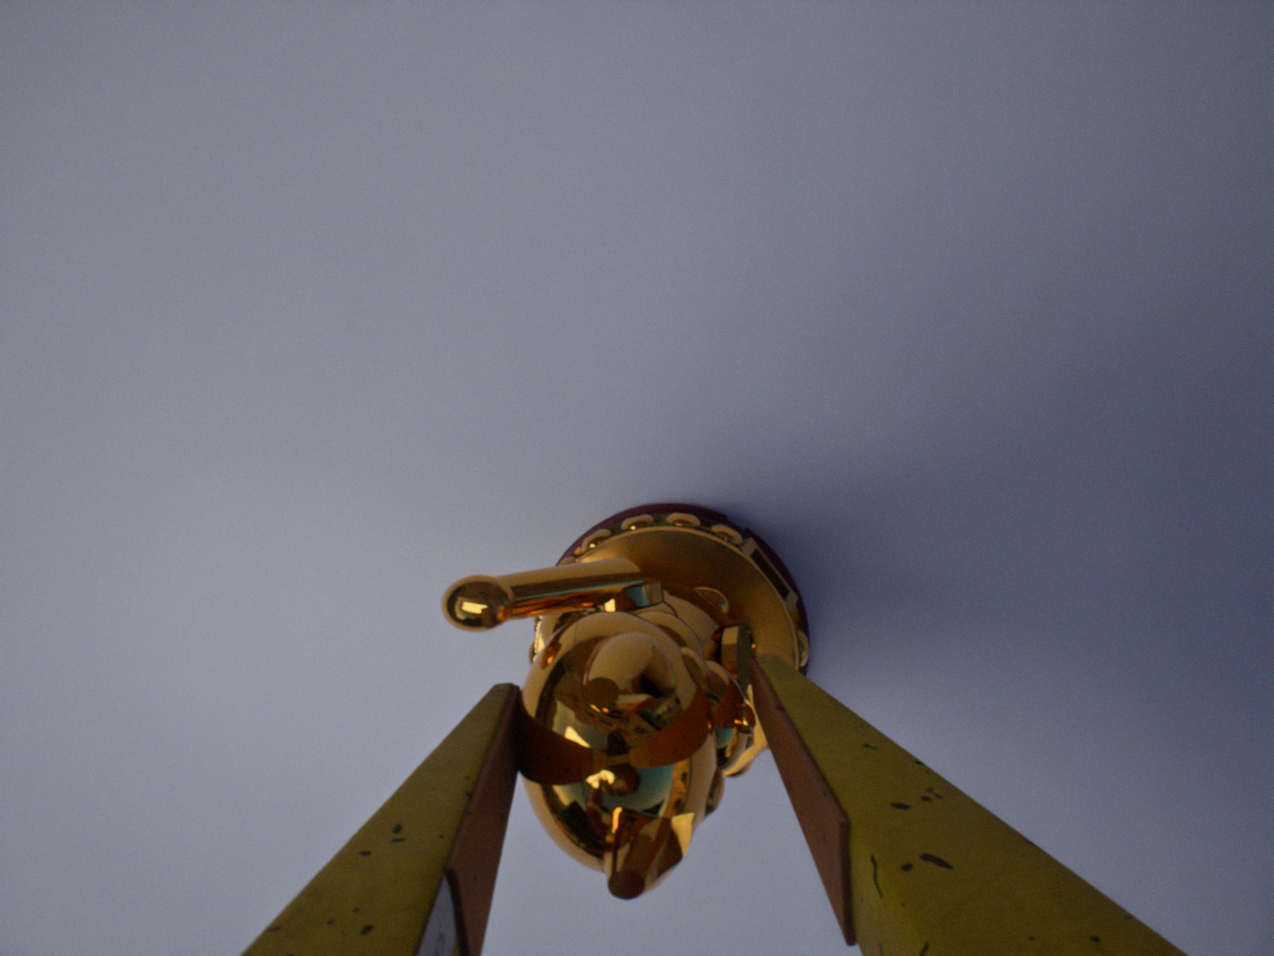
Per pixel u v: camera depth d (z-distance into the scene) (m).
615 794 0.114
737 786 0.215
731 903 0.215
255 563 0.230
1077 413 0.208
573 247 0.223
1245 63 0.206
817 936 0.212
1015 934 0.062
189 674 0.232
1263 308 0.204
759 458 0.216
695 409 0.218
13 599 0.238
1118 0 0.209
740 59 0.219
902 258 0.214
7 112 0.242
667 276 0.220
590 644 0.122
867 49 0.216
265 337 0.232
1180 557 0.205
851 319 0.215
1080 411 0.208
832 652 0.213
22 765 0.237
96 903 0.233
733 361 0.218
